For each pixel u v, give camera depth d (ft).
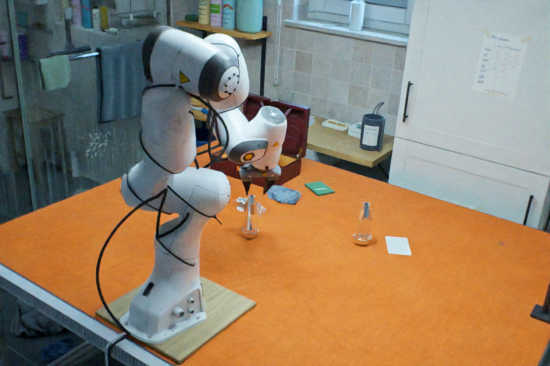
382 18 9.190
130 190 4.551
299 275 5.787
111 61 9.907
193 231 4.714
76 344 8.884
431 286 5.740
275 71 10.187
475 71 7.100
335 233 6.583
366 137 8.568
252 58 10.381
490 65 6.979
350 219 6.903
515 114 6.987
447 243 6.517
